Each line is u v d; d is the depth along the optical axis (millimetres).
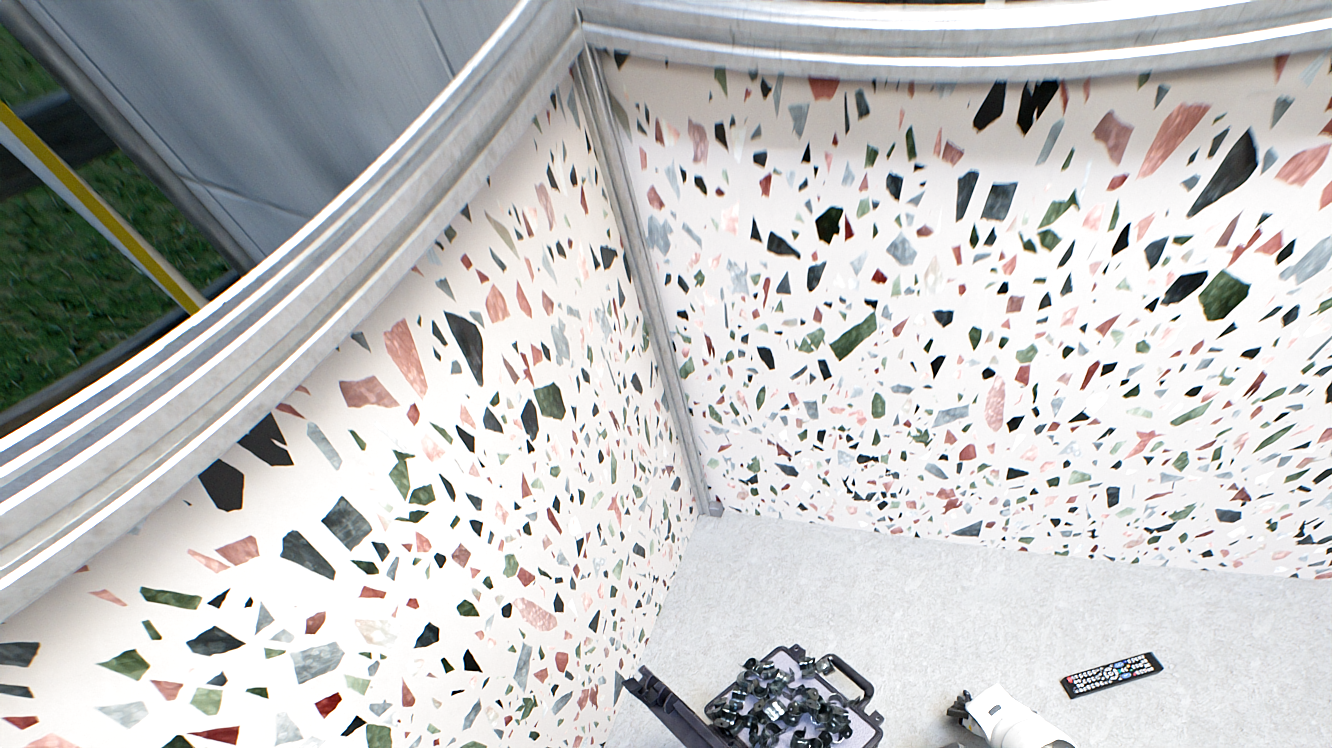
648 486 980
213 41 903
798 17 607
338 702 490
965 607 1115
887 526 1196
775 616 1114
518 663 707
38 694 346
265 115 952
